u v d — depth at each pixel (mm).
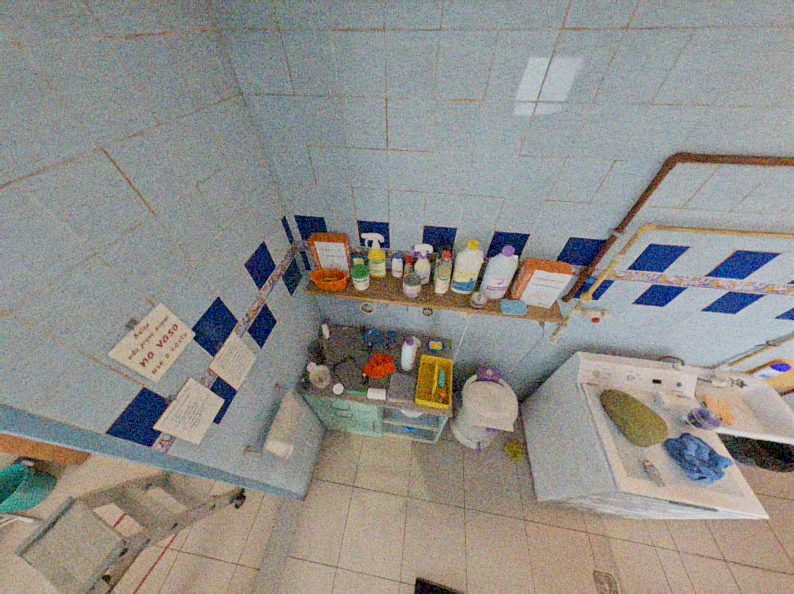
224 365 903
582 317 1402
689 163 816
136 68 563
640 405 1258
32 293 448
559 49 675
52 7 438
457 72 739
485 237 1124
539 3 624
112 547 1141
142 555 1646
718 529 1713
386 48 724
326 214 1160
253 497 1834
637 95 718
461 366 2012
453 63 726
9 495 1801
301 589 1543
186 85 675
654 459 1208
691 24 614
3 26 393
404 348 1450
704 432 1285
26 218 432
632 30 634
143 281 620
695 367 1556
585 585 1549
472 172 933
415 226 1136
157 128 616
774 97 683
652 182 849
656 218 955
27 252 437
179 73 654
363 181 1020
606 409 1334
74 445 525
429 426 1734
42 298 460
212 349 850
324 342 1719
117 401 593
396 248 1244
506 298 1202
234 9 713
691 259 1055
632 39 645
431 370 1584
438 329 1690
